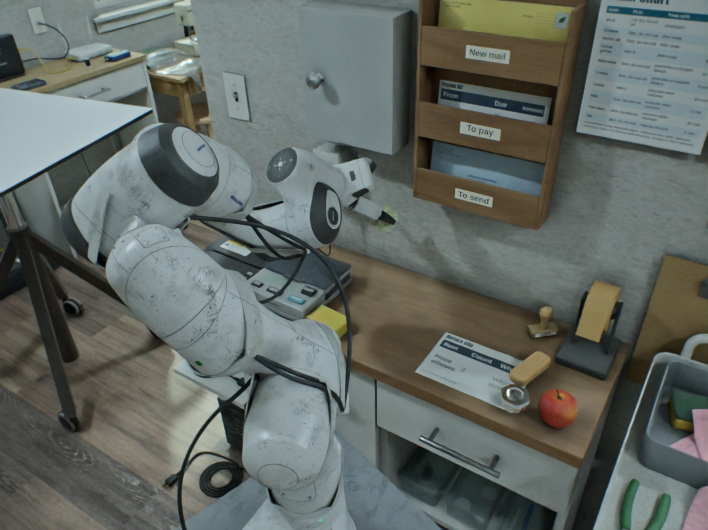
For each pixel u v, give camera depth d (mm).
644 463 1024
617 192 1112
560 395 1067
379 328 1316
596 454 1463
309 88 1288
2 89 2275
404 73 1199
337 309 1373
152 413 2253
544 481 1129
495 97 1135
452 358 1233
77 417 2169
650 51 953
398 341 1280
